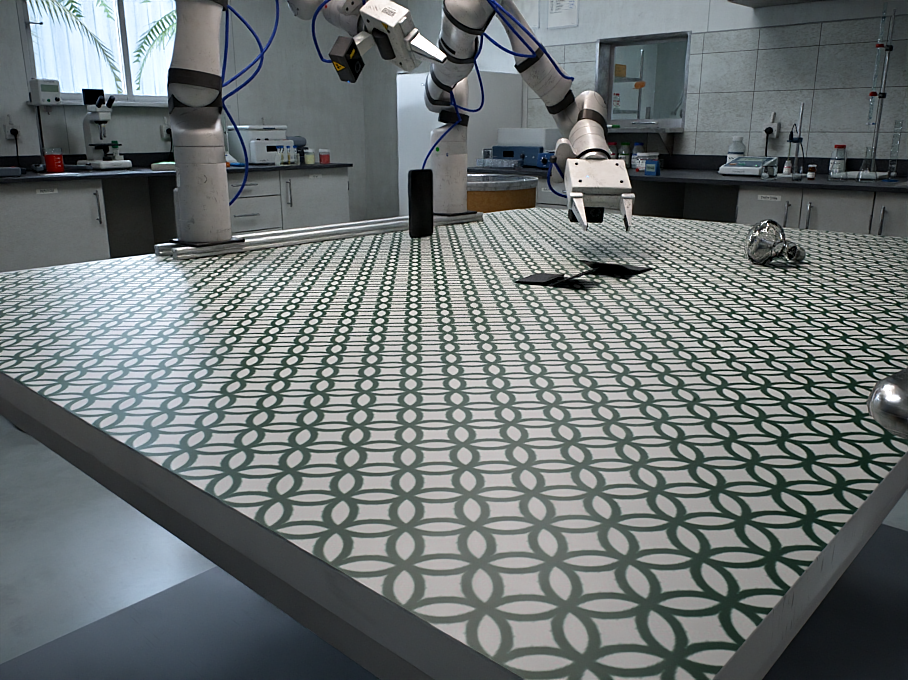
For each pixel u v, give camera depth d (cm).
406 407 66.1
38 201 376.1
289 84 548.6
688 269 130.4
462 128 187.7
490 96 471.6
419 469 54.0
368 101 596.4
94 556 211.7
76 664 134.4
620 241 162.8
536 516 47.5
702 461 55.2
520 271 128.8
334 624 45.0
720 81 408.9
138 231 478.7
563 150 145.6
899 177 356.9
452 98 176.6
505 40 498.0
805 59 378.5
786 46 383.3
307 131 567.0
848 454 56.4
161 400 67.9
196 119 142.6
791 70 383.9
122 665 134.1
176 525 57.4
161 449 57.5
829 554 45.0
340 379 73.5
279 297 109.3
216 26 135.4
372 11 136.3
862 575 160.7
